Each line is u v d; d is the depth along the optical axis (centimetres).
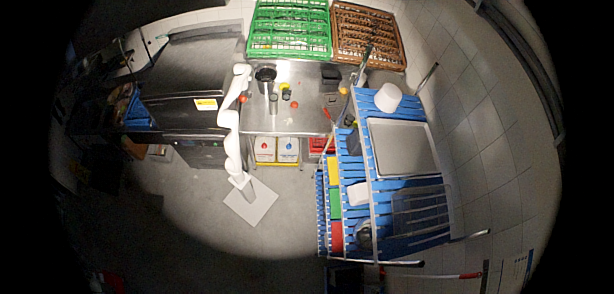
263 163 240.4
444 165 98.2
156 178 214.7
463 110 82.2
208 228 202.1
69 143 133.7
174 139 155.9
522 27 25.6
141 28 116.0
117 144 175.9
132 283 134.4
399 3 125.9
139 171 212.8
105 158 204.9
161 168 222.0
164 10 43.1
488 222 57.9
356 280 162.3
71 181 133.3
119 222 171.6
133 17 39.0
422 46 111.6
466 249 67.9
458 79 83.2
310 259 203.3
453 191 88.3
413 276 99.5
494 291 34.3
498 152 57.8
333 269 164.7
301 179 244.2
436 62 91.9
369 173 88.6
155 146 232.2
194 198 214.4
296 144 223.5
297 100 181.5
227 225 207.8
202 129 133.9
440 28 88.7
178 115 128.9
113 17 32.6
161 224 190.5
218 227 204.8
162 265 166.1
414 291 100.0
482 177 67.5
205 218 206.6
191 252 184.5
